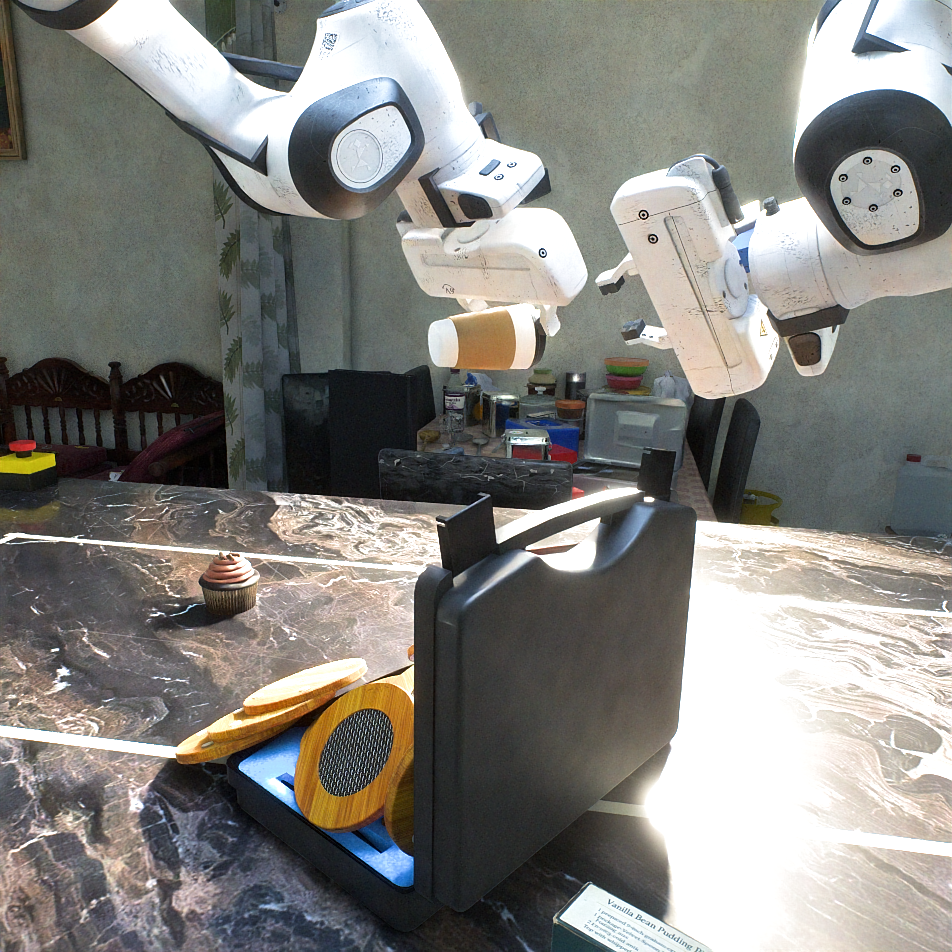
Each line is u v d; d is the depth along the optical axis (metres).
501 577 0.411
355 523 1.232
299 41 2.867
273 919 0.478
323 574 1.023
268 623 0.878
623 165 2.877
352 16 0.589
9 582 0.976
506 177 0.652
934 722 0.708
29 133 3.238
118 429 3.407
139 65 0.598
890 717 0.714
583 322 3.030
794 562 1.101
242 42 2.510
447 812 0.419
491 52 2.866
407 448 1.769
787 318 0.606
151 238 3.252
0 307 3.443
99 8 0.497
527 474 1.541
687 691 0.752
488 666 0.411
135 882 0.505
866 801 0.598
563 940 0.365
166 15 0.596
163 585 0.977
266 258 2.765
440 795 0.421
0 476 1.363
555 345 3.069
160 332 3.341
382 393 1.766
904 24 0.486
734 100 2.766
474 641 0.398
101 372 3.432
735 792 0.606
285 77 0.645
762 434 3.012
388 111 0.600
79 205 3.273
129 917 0.478
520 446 1.954
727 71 2.749
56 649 0.809
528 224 0.688
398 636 0.853
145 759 0.631
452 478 1.578
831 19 0.533
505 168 0.660
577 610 0.466
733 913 0.490
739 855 0.539
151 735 0.664
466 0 2.841
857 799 0.600
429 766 0.421
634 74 2.802
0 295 3.430
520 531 0.443
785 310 0.603
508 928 0.475
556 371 3.091
